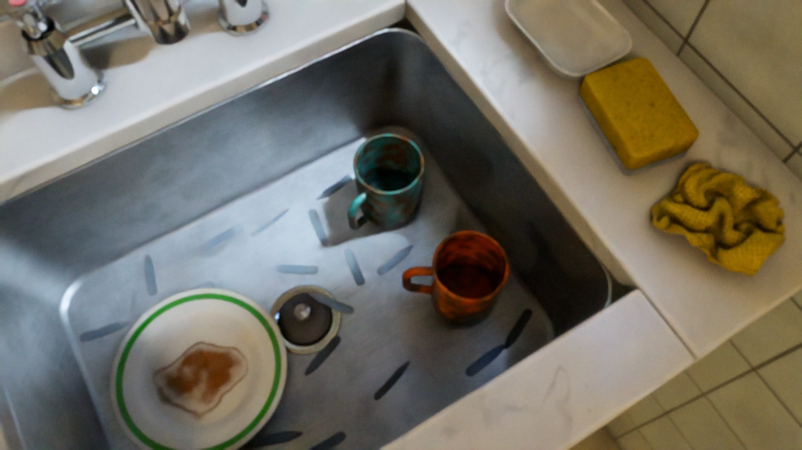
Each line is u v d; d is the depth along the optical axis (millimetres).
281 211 799
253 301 727
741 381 835
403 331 732
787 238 569
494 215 748
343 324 735
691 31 630
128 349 703
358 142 844
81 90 617
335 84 739
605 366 518
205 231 786
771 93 581
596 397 507
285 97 712
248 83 665
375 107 813
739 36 582
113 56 656
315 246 778
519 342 727
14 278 664
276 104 713
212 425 677
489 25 677
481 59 656
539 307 744
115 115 624
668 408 1052
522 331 733
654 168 600
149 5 371
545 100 634
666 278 552
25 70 648
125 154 651
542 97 636
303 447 676
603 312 538
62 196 648
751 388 822
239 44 664
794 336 706
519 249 730
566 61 651
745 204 568
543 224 654
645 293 547
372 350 722
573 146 610
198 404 690
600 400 506
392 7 691
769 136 606
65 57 580
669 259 560
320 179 819
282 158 792
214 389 696
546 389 510
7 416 516
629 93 595
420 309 744
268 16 676
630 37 640
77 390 673
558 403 505
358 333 731
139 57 656
